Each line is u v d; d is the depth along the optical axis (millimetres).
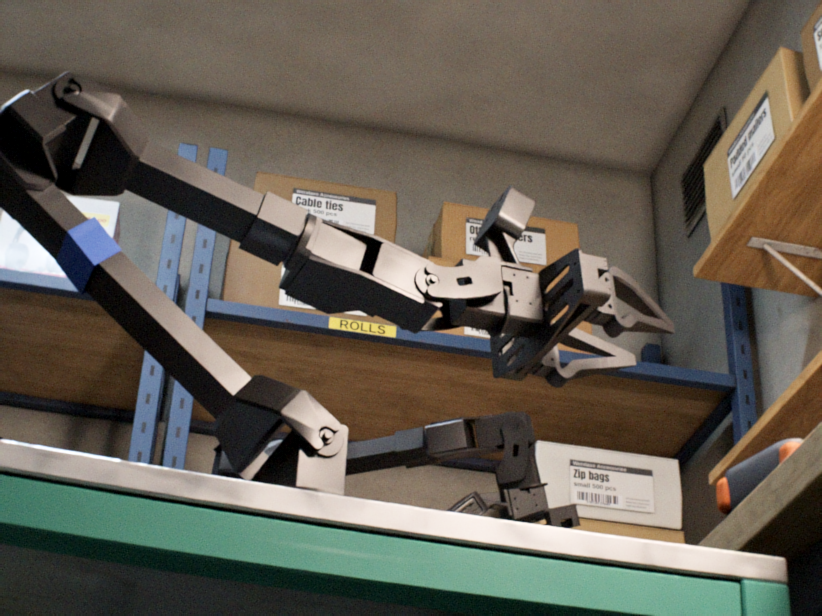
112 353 2393
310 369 2406
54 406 2545
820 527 801
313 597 776
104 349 2382
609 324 1076
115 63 2932
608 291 1051
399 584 678
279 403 919
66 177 1046
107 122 969
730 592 723
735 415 2351
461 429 1564
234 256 2373
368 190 2523
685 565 723
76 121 974
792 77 1951
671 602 711
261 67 2927
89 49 2896
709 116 2838
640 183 3157
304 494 688
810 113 1825
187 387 968
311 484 902
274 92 2994
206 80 2969
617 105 2976
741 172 2058
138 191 1029
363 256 1073
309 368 2403
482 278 1068
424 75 2927
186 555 658
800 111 1843
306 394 926
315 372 2414
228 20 2808
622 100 2961
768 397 2350
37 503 650
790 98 1926
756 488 823
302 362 2387
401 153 3060
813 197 1981
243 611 802
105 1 2771
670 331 1117
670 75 2884
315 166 2994
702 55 2826
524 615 706
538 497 1560
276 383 937
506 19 2771
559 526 1492
